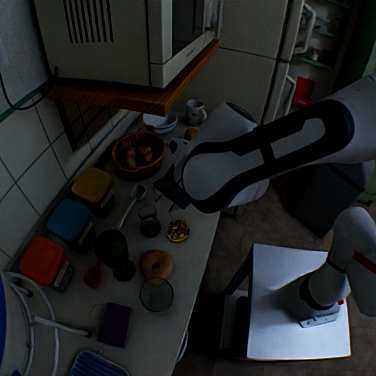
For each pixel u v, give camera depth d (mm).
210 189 289
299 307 565
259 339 552
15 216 464
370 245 353
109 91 422
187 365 1011
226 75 948
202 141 401
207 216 671
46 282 396
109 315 437
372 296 303
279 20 707
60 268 431
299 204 1623
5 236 436
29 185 499
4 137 391
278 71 854
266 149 245
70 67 421
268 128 250
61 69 431
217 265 1444
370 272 320
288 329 567
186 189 316
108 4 305
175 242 605
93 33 351
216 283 1358
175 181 478
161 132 883
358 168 1102
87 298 482
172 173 486
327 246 1535
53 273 416
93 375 349
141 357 402
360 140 206
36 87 449
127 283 520
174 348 422
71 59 405
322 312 521
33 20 365
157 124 969
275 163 241
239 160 270
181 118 1024
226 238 1586
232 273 1407
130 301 490
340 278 442
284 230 1639
